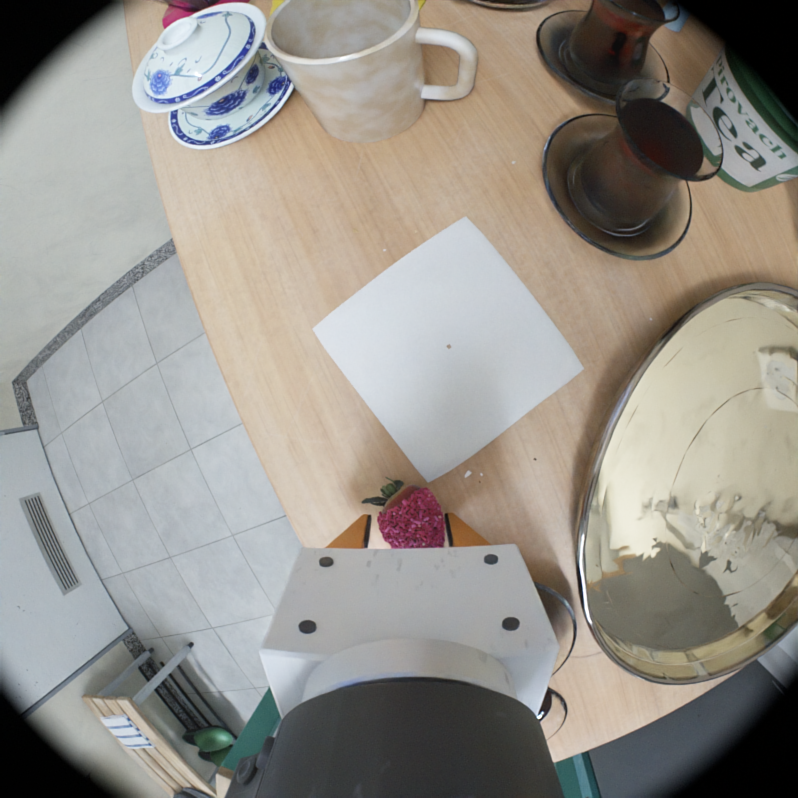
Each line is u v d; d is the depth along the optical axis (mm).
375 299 256
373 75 173
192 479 1268
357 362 260
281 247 263
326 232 258
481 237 246
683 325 211
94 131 559
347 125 225
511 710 85
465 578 157
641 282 236
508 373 250
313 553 178
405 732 73
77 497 1354
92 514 1348
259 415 272
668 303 235
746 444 231
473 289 248
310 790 59
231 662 1319
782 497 227
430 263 250
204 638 1324
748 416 229
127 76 481
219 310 271
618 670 255
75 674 979
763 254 219
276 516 1240
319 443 269
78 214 759
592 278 241
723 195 220
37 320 1044
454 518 249
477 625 130
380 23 192
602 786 449
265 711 432
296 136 256
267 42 158
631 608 249
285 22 167
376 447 265
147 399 1270
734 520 235
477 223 247
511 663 115
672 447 239
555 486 253
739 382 229
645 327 238
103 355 1285
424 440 258
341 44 213
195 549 1290
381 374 259
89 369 1298
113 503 1326
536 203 241
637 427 242
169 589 1323
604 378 244
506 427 252
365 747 69
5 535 1001
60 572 1176
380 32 202
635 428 242
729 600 238
